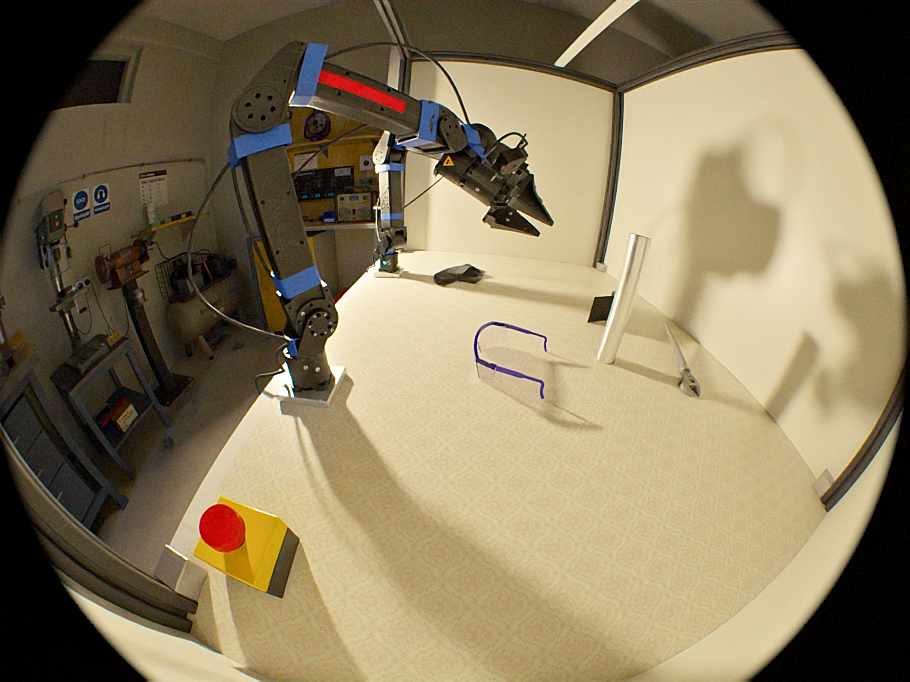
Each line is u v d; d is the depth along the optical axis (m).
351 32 1.188
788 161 0.192
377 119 0.279
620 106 0.798
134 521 0.517
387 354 0.486
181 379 1.446
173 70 0.664
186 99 0.989
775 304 0.327
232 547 0.121
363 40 1.246
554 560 0.194
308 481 0.256
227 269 1.885
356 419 0.347
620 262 1.037
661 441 0.315
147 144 0.846
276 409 0.343
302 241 0.283
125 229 0.929
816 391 0.198
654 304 0.819
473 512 0.245
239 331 2.124
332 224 1.627
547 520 0.234
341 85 0.215
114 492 0.508
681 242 0.657
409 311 0.646
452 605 0.160
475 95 0.867
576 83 0.794
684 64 0.348
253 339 2.025
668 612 0.113
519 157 0.398
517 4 1.048
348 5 1.013
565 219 1.128
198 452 1.010
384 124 0.295
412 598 0.163
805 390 0.229
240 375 1.608
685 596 0.121
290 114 1.445
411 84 0.841
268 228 0.246
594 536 0.211
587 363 0.492
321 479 0.262
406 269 0.946
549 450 0.317
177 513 0.683
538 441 0.330
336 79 0.207
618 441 0.324
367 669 0.098
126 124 0.557
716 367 0.489
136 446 0.868
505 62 0.749
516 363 0.483
